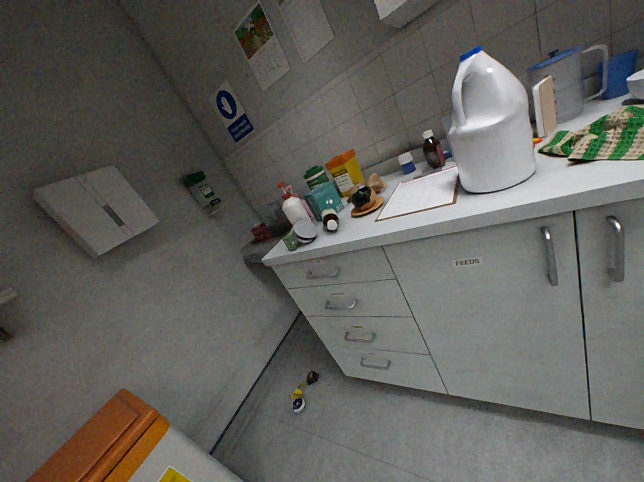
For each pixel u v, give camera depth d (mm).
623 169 421
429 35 852
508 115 478
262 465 1193
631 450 713
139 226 1093
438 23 826
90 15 1184
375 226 719
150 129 1313
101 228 987
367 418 1145
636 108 453
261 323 1659
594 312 552
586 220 463
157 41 1337
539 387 749
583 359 630
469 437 914
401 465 940
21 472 805
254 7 1040
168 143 1376
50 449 862
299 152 1338
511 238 540
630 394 628
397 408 1119
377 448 1025
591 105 708
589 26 696
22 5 1000
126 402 886
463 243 595
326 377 1449
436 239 620
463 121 526
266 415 1425
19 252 885
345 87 1059
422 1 702
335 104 1117
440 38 844
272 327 1725
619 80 649
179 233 1339
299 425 1276
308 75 1102
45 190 881
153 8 1239
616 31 680
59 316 935
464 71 495
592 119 631
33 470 825
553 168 527
